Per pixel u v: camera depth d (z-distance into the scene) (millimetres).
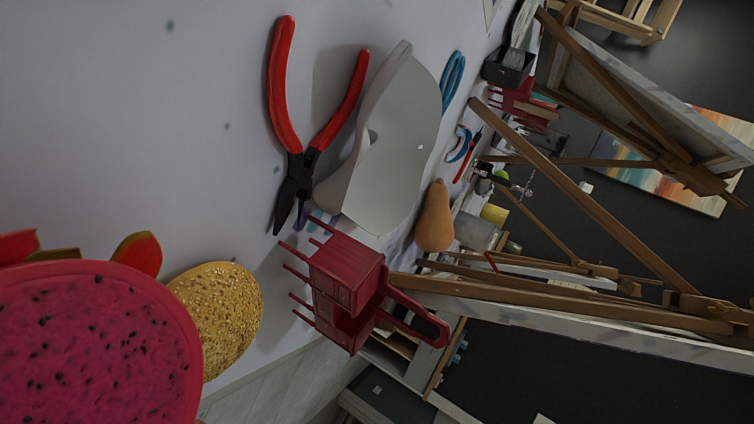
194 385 118
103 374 93
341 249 246
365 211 330
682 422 2098
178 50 132
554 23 674
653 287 2208
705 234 2145
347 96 240
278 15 165
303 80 200
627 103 695
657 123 699
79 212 126
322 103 225
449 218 561
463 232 893
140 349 103
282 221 228
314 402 3358
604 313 377
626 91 691
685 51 2264
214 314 170
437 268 682
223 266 186
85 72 110
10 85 96
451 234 561
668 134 701
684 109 618
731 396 2032
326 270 232
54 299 84
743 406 2009
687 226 2178
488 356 2490
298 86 199
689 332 486
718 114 2145
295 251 241
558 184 485
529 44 821
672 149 709
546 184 2468
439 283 368
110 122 122
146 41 121
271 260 251
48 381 82
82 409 87
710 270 2121
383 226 347
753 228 2071
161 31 124
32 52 97
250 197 203
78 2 101
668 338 313
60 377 83
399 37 274
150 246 113
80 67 108
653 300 2202
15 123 100
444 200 548
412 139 331
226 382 267
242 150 182
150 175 144
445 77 394
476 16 411
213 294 172
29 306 80
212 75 149
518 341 2435
